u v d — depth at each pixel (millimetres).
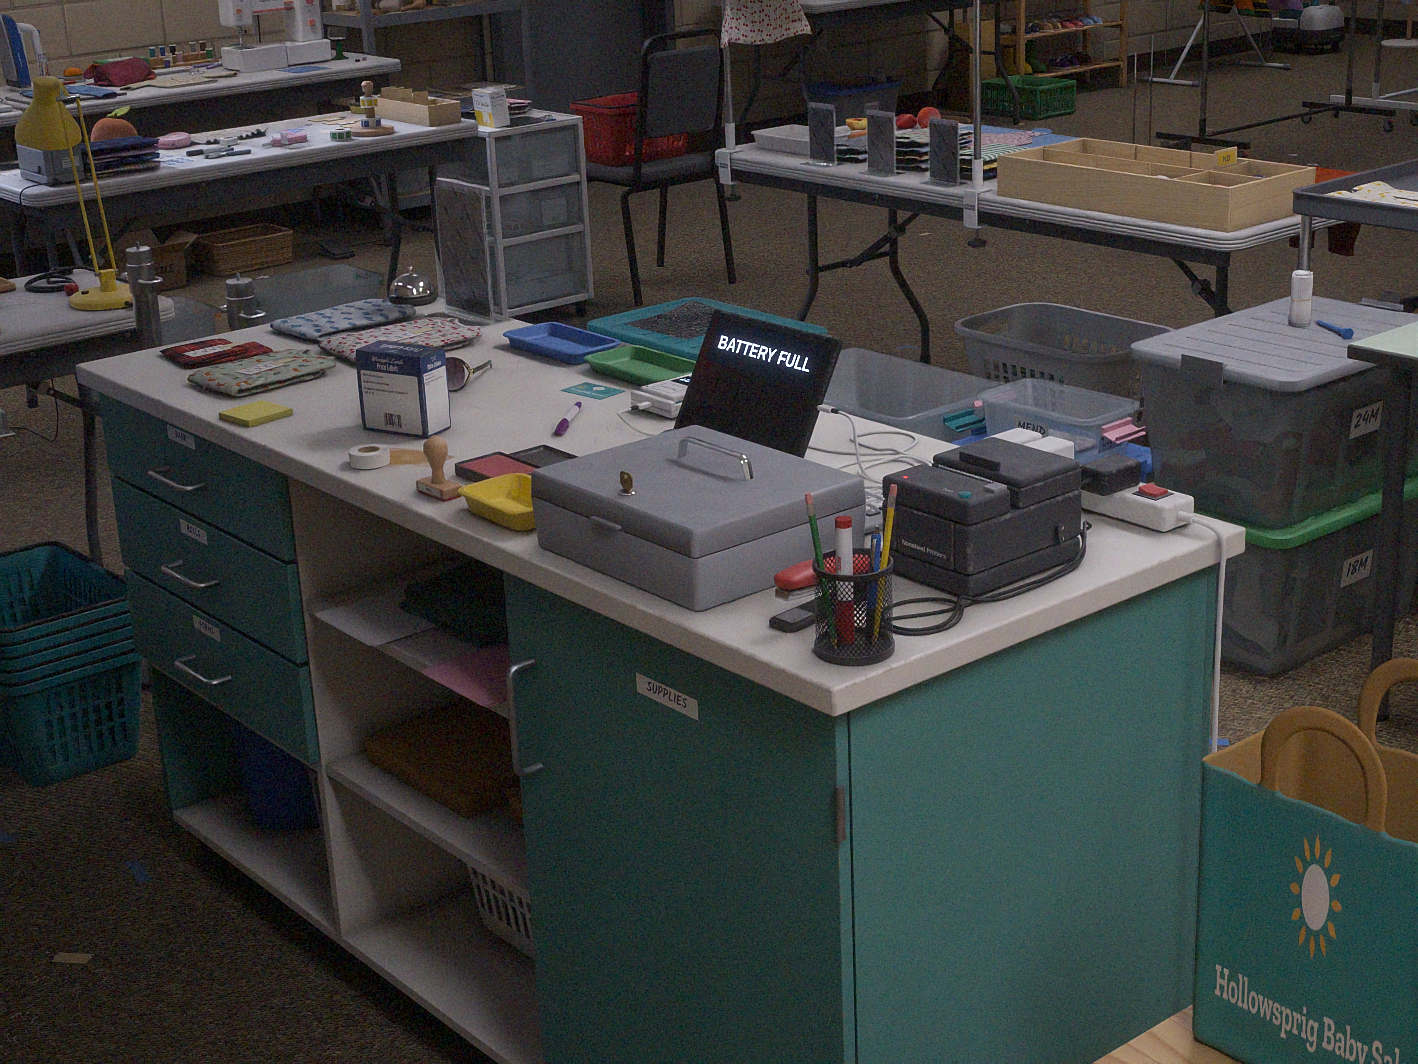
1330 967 1908
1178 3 12385
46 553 4324
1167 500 2458
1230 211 4716
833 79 10630
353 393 3173
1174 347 4262
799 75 9933
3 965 3426
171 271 8042
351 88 8288
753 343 2748
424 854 3314
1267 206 4797
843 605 2159
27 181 6076
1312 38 12554
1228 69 12227
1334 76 11792
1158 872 2549
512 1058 2922
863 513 2405
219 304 7770
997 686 2273
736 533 2288
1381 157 9462
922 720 2209
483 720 3177
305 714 3114
